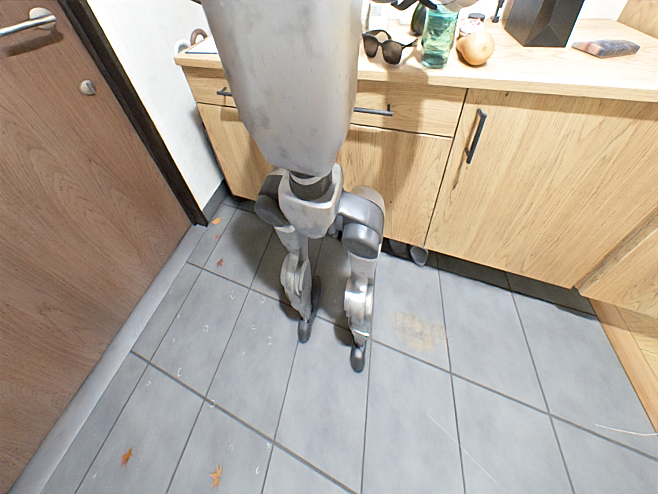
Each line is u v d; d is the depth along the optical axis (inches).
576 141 20.18
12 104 24.42
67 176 29.16
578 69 19.00
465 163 24.86
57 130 27.95
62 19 27.67
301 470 25.73
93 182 31.88
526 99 19.77
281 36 9.13
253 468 26.11
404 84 22.59
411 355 31.80
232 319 36.69
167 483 25.89
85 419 30.04
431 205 29.57
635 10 24.58
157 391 31.41
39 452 28.28
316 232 16.86
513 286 36.56
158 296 39.99
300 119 11.33
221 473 26.06
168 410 30.02
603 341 31.09
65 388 30.54
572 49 21.71
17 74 24.60
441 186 27.49
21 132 25.17
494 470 24.64
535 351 30.97
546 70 19.34
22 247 25.87
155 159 39.67
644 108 17.47
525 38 22.79
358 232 16.68
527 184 23.76
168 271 42.98
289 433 27.72
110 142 33.52
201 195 47.45
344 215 17.05
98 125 31.95
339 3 8.23
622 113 18.07
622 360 29.66
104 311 34.38
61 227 28.96
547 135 20.70
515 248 28.67
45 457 27.95
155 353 34.43
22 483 26.69
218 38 10.53
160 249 42.69
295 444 27.08
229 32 9.98
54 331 29.04
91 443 28.55
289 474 25.60
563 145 20.69
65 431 29.37
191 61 29.53
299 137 12.10
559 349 30.91
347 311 24.00
